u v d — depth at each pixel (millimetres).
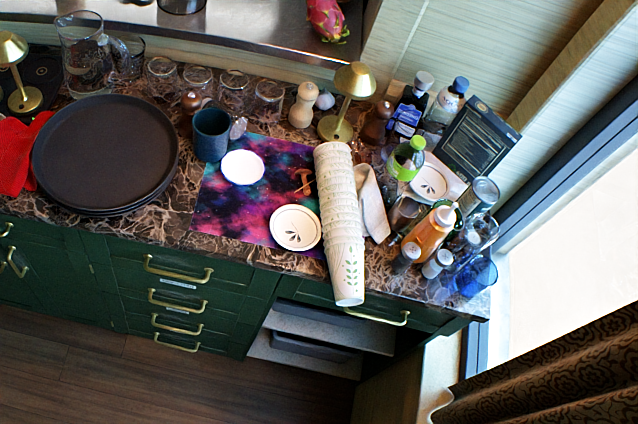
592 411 648
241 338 1559
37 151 1045
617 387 648
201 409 1832
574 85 794
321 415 1821
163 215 1038
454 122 976
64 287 1518
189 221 1033
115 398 1845
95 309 1639
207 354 1895
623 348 607
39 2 1038
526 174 1069
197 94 1001
